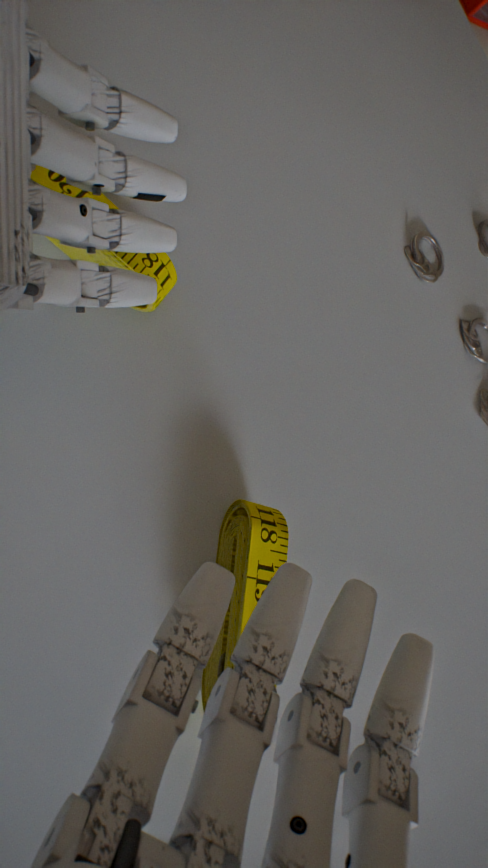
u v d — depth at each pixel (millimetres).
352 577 301
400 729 145
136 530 245
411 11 512
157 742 119
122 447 252
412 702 150
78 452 240
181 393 275
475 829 302
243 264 318
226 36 363
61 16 296
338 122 403
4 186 113
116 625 230
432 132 471
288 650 147
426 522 343
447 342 402
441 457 366
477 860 297
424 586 328
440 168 462
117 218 198
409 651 157
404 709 148
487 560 364
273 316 320
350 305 357
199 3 357
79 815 100
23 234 125
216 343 294
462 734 314
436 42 522
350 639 154
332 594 292
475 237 462
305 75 397
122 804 106
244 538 249
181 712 127
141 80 314
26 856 192
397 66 470
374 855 122
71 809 101
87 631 223
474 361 414
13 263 119
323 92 403
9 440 227
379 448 337
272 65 380
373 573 310
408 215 418
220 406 285
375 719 148
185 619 139
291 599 153
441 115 487
